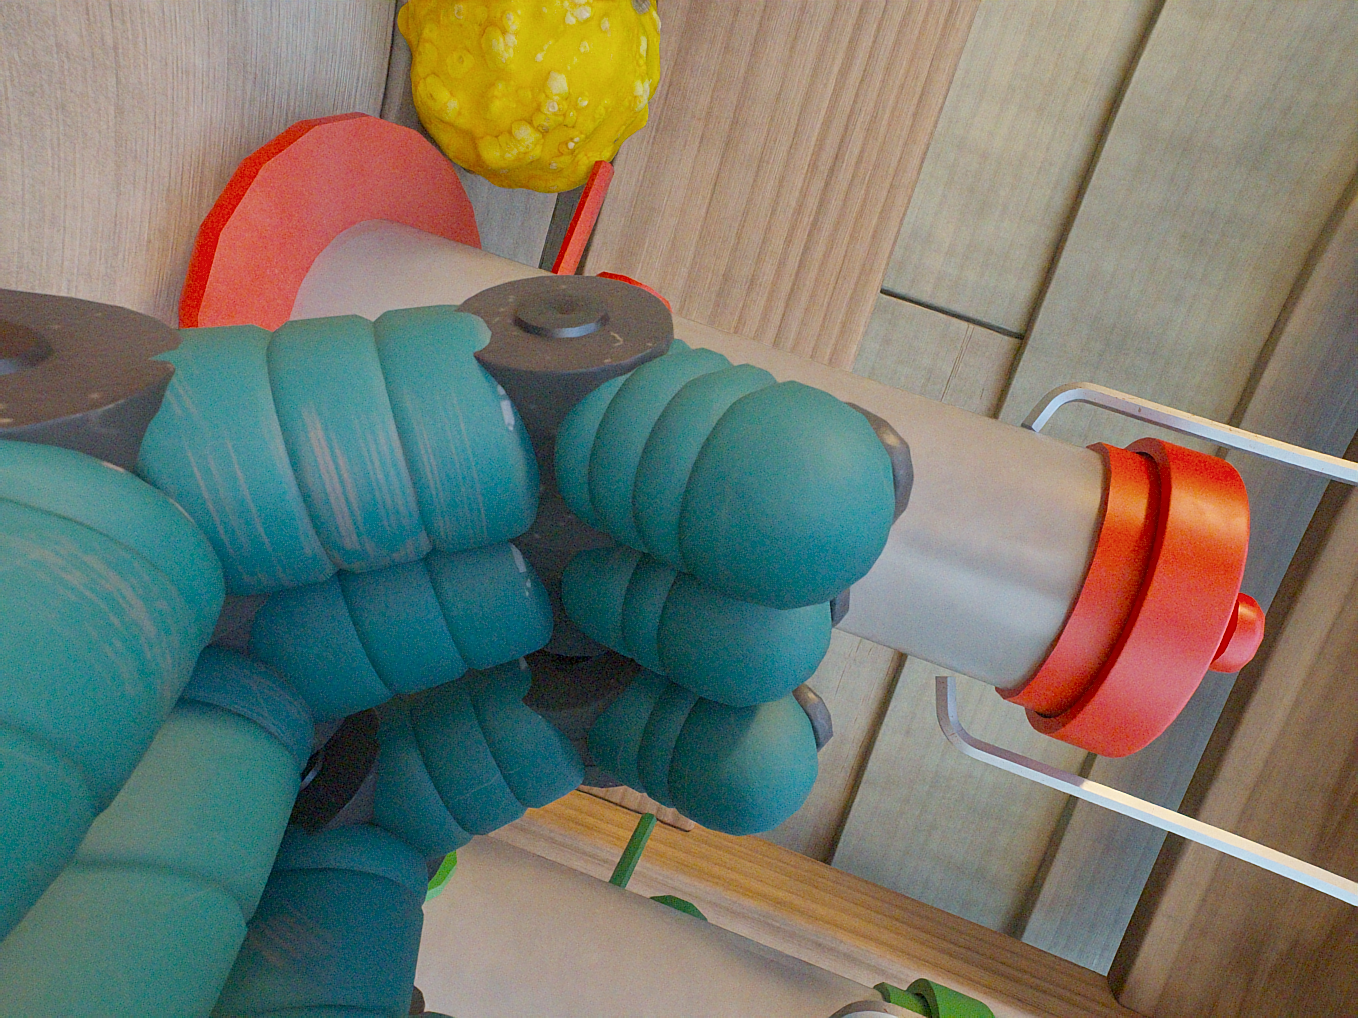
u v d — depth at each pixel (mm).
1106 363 422
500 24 199
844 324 369
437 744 68
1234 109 402
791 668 58
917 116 354
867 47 353
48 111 163
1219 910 380
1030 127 416
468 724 69
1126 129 405
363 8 214
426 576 59
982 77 413
